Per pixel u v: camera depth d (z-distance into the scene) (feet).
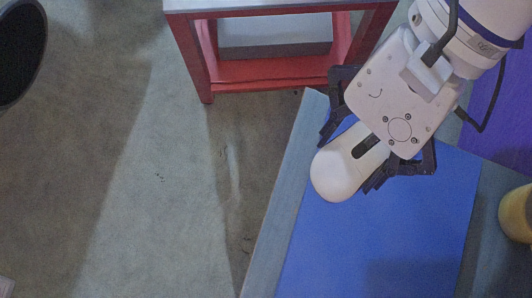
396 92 1.945
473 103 5.407
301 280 2.709
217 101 5.570
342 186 2.192
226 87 5.116
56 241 5.363
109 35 5.666
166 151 5.494
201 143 5.507
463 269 2.922
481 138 4.845
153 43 5.655
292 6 3.427
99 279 5.313
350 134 2.235
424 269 2.740
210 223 5.394
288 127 5.534
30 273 5.318
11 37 2.622
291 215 2.959
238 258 5.346
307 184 2.975
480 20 1.643
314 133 3.024
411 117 1.957
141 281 5.311
